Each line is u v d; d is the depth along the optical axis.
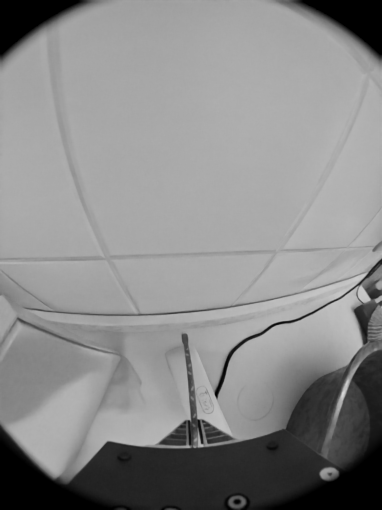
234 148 0.059
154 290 0.151
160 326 0.203
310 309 0.277
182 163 0.063
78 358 0.093
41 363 0.056
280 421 0.133
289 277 0.182
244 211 0.089
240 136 0.055
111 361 0.156
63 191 0.060
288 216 0.096
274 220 0.098
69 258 0.098
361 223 0.115
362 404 0.112
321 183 0.076
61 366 0.073
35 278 0.110
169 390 0.169
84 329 0.200
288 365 0.198
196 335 0.233
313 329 0.244
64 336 0.083
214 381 0.183
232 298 0.200
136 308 0.185
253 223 0.098
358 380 0.143
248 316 0.236
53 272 0.107
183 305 0.194
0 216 0.056
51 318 0.167
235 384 0.180
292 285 0.211
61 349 0.074
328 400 0.096
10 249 0.077
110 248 0.097
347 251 0.161
